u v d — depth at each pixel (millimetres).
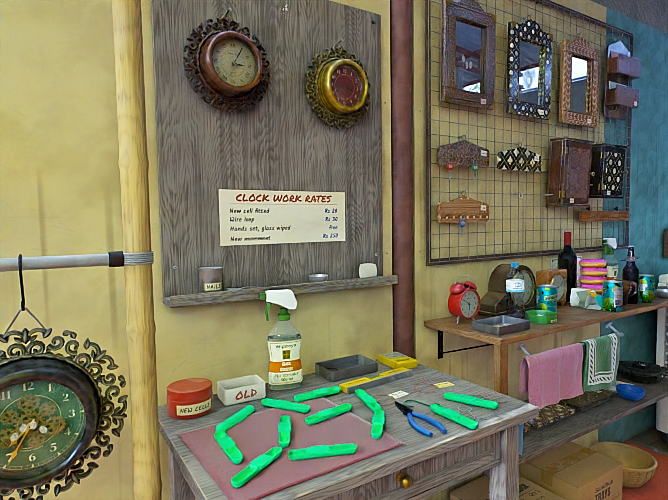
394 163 1557
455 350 1642
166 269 1165
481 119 1776
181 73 1164
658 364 2424
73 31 1047
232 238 1253
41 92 1020
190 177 1187
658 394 2036
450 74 1601
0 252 993
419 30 1591
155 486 827
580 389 1523
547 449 1586
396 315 1589
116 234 1112
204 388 1062
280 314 1220
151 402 818
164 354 1184
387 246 1557
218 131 1220
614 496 1867
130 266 793
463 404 1101
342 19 1409
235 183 1251
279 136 1314
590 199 2202
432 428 976
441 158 1606
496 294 1730
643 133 2443
